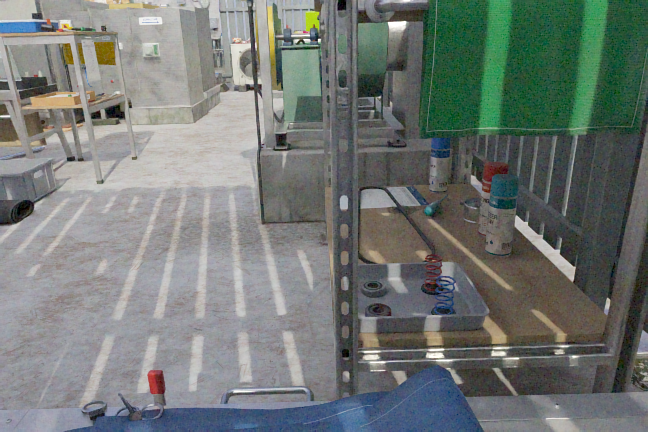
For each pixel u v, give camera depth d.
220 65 7.129
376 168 2.023
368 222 1.471
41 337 1.338
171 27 4.317
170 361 1.223
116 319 1.414
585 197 1.350
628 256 0.829
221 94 6.788
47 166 2.578
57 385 1.150
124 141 3.866
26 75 4.352
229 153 3.369
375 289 1.052
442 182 1.695
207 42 5.498
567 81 0.631
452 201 1.629
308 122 2.215
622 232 1.187
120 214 2.259
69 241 1.972
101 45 3.066
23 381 1.167
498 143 1.987
